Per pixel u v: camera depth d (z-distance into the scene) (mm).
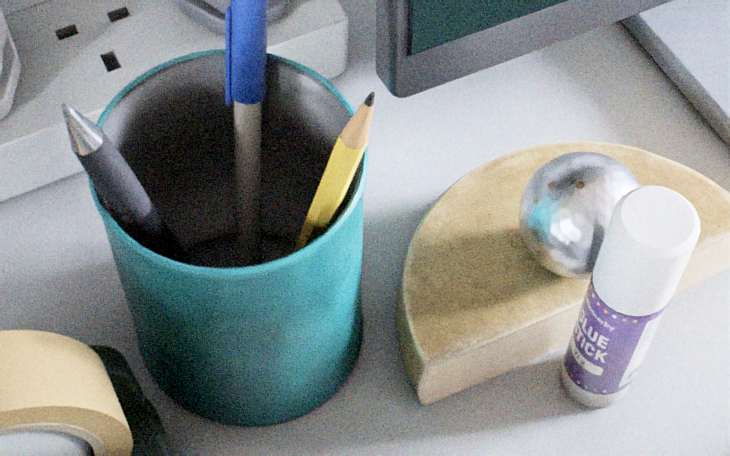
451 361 350
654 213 312
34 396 254
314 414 355
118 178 277
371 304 390
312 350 328
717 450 366
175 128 343
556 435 363
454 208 392
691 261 398
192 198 371
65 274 375
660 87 485
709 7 505
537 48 361
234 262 389
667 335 398
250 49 318
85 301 369
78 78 398
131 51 411
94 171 270
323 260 299
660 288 317
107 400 277
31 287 369
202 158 360
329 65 452
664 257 304
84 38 412
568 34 365
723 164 459
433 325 356
